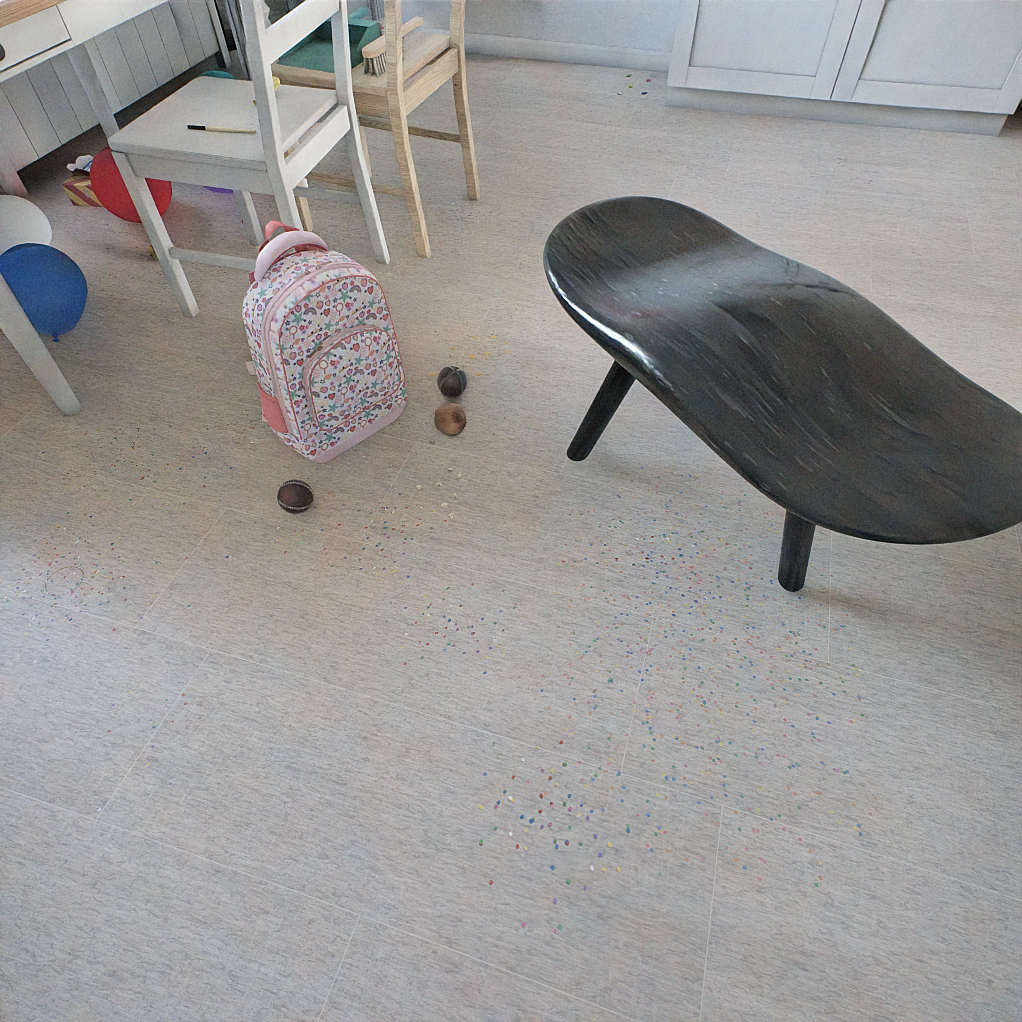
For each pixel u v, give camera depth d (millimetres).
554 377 1787
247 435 1660
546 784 1132
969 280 2037
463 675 1256
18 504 1528
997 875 1047
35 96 2382
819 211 2307
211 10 3013
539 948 989
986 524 887
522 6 3096
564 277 1302
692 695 1227
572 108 2869
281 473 1580
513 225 2279
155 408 1724
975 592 1359
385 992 960
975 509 907
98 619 1341
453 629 1316
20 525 1491
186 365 1831
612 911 1017
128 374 1808
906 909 1019
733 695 1227
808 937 996
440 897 1031
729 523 1474
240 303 2009
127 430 1675
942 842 1075
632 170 2515
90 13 1526
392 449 1626
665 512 1495
